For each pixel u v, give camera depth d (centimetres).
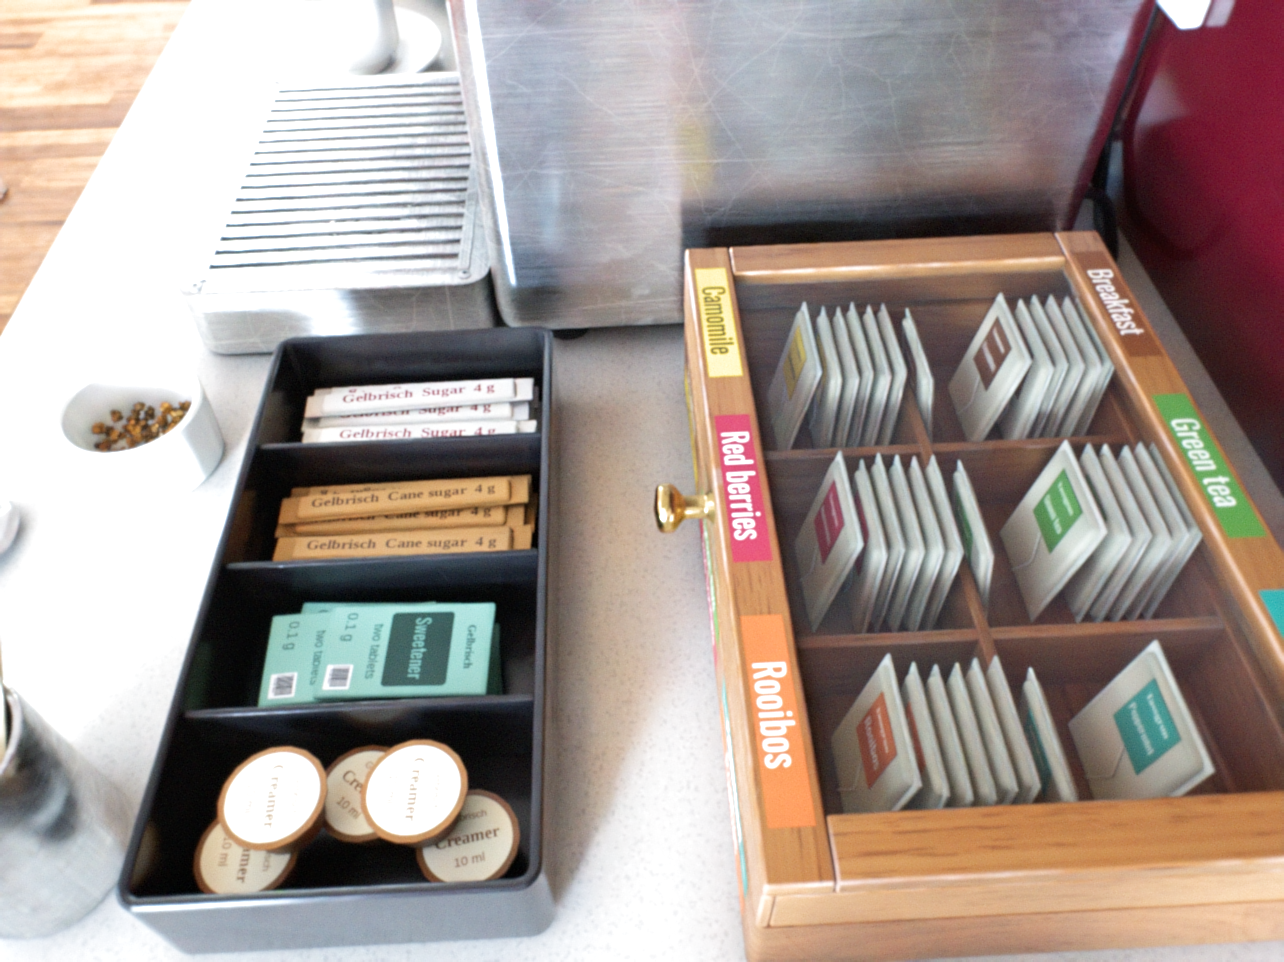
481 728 35.7
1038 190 46.0
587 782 37.1
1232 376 48.4
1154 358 39.8
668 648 40.7
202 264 51.0
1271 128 44.7
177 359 53.1
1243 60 46.4
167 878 32.5
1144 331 40.8
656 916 33.9
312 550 40.7
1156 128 54.1
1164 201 53.7
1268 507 44.8
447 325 51.9
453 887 29.8
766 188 45.3
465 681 36.4
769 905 27.7
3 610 42.7
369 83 63.0
